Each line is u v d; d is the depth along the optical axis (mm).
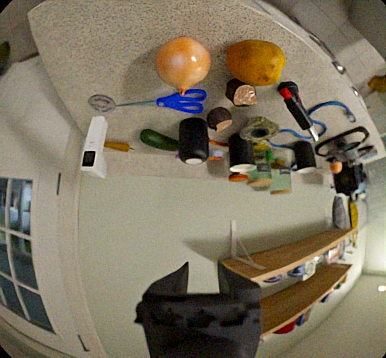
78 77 200
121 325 425
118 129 415
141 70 224
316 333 638
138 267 525
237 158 434
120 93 274
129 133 445
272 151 599
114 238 524
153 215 591
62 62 151
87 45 142
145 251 549
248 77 176
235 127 432
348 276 982
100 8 87
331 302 823
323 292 497
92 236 497
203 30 155
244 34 156
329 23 396
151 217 587
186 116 380
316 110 307
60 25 81
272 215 761
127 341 401
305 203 869
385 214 1044
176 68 159
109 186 561
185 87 195
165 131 450
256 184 627
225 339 59
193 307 72
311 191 915
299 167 480
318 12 357
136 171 588
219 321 65
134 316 458
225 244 651
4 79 343
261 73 163
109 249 507
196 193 663
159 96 300
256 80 177
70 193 488
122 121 378
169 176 625
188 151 363
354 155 431
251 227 707
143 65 213
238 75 184
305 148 462
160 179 630
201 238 627
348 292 965
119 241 528
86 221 502
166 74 170
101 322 398
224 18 132
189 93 284
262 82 178
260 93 286
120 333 408
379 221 1134
